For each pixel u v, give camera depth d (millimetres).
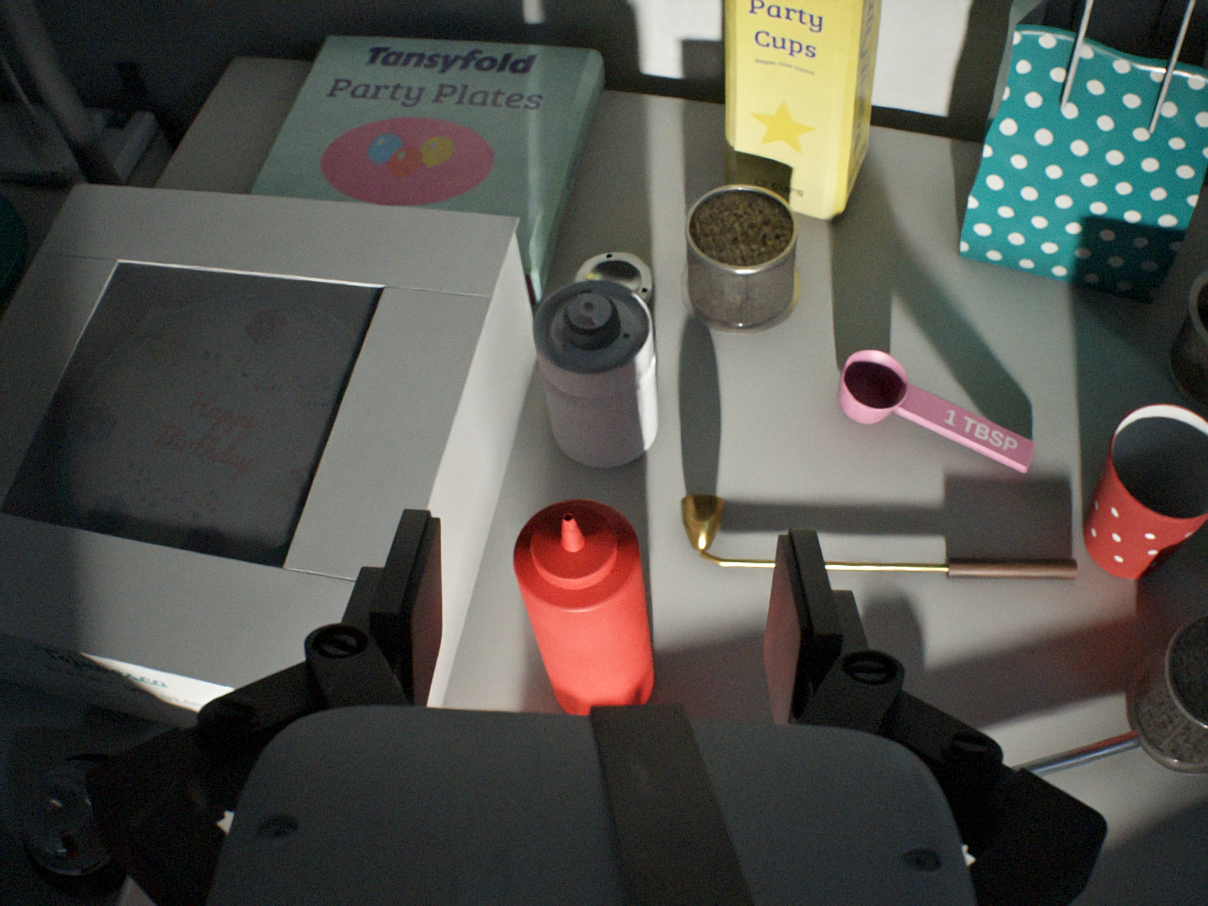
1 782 652
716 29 869
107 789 174
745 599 684
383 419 613
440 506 617
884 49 843
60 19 1019
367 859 143
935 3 795
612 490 728
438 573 242
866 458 726
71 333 661
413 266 665
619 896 138
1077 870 170
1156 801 599
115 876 612
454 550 652
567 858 144
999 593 673
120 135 1053
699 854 141
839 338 774
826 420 742
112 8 993
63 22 1022
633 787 156
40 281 685
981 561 672
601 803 155
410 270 663
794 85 726
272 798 155
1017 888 164
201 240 689
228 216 698
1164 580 666
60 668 594
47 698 680
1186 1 656
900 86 868
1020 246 768
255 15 966
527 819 151
